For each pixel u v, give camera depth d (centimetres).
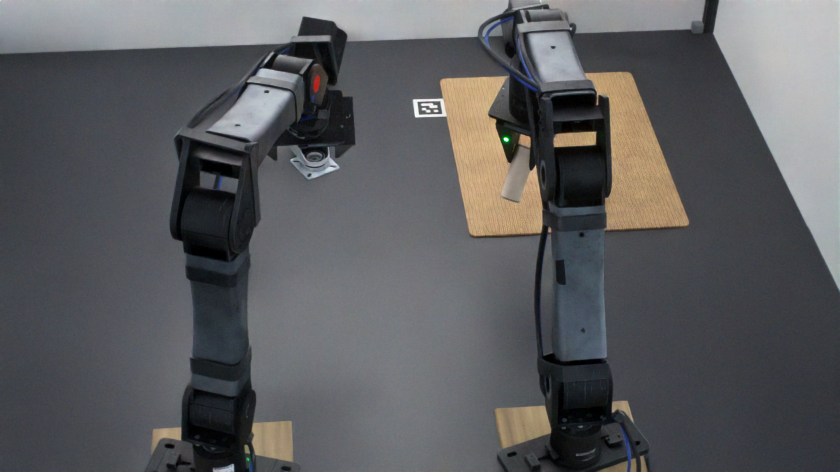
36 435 186.0
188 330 202.0
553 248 173.8
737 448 186.8
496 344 201.1
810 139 220.3
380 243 217.9
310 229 220.1
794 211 226.2
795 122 226.5
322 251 216.1
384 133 240.4
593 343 174.2
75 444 184.9
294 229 220.1
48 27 255.0
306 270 212.6
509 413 189.1
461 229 220.9
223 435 174.4
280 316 204.7
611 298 209.2
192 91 249.1
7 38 255.6
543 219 175.0
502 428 187.0
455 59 258.9
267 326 203.0
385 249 216.8
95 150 235.0
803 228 222.9
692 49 263.3
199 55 258.2
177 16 256.2
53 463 182.3
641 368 198.0
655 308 207.7
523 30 182.2
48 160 232.6
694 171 233.9
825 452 186.5
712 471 183.6
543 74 174.9
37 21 254.0
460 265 214.2
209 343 166.8
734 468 184.1
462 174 231.4
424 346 200.5
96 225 219.8
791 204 227.6
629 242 219.3
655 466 184.1
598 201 171.8
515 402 192.4
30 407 189.8
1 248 215.1
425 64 257.4
